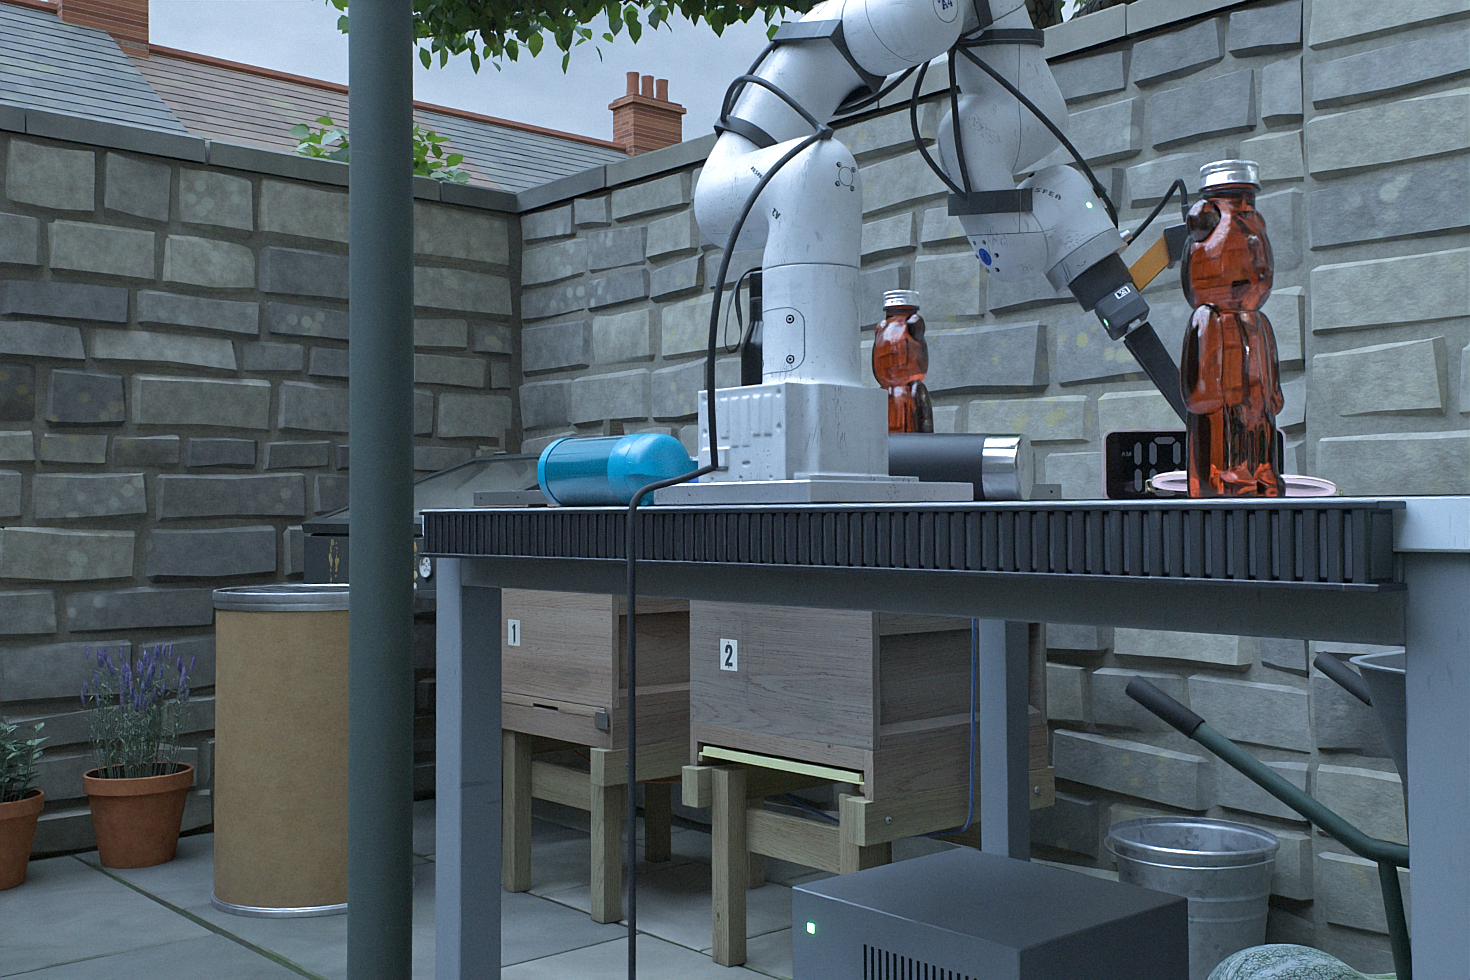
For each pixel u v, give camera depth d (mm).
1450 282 2355
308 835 2972
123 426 3669
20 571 3493
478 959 1428
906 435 1433
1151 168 2786
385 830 957
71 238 3581
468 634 1426
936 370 3168
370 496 960
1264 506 742
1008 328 3023
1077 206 1348
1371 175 2459
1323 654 2417
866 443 1140
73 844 3563
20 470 3510
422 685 4196
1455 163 2358
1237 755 1957
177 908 3064
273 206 3920
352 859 961
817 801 3427
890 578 992
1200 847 2627
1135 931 1424
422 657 4195
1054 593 889
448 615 1438
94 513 3603
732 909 2622
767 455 1113
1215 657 2661
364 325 963
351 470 971
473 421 4317
